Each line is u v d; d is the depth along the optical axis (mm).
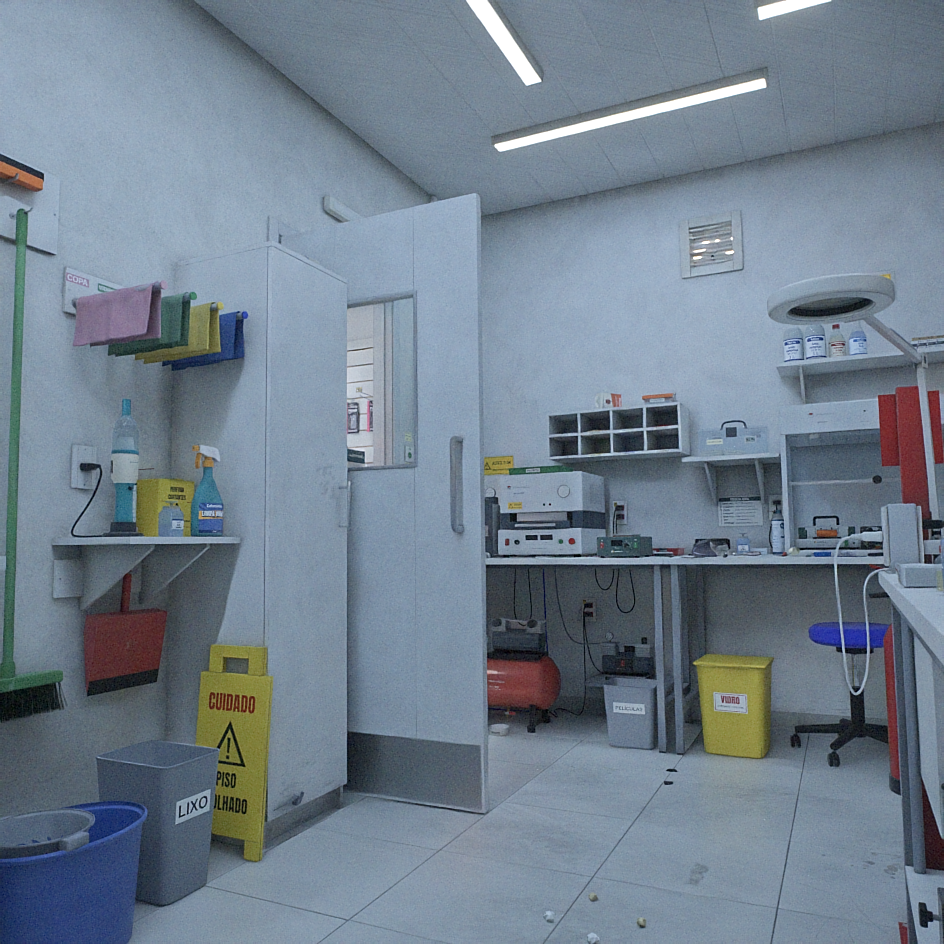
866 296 1206
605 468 4064
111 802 1855
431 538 2643
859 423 3090
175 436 2483
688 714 3711
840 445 3532
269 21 2783
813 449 3580
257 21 2781
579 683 4042
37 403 2077
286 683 2331
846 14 2777
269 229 2965
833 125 3532
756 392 3769
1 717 1857
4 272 2009
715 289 3887
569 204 4256
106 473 2264
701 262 3970
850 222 3641
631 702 3277
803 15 2782
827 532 3202
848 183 3657
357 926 1775
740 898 1888
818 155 3723
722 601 3768
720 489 3809
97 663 2137
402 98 3282
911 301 3509
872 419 3071
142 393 2396
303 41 2897
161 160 2507
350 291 2861
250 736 2215
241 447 2362
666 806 2557
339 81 3154
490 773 2951
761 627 3684
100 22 2314
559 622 4112
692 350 3915
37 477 2067
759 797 2628
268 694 2215
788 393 3706
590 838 2289
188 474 2447
